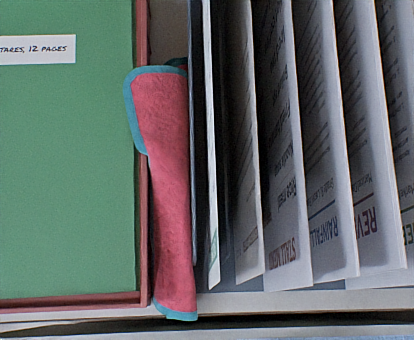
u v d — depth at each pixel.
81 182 0.515
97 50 0.551
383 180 0.322
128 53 0.552
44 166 0.518
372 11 0.340
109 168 0.520
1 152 0.521
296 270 0.341
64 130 0.528
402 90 0.357
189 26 0.455
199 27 0.566
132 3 0.572
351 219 0.305
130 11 0.564
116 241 0.502
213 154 0.332
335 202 0.337
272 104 0.419
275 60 0.400
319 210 0.379
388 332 0.651
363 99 0.355
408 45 0.347
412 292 0.507
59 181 0.515
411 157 0.345
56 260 0.496
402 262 0.300
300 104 0.434
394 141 0.373
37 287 0.489
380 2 0.395
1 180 0.514
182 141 0.474
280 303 0.500
